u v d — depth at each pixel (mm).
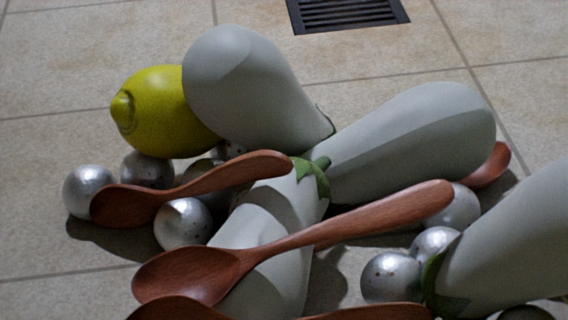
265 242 590
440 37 956
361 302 650
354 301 652
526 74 886
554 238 523
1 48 996
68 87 920
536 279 544
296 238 570
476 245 568
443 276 585
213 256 574
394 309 592
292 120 695
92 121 865
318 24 999
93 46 987
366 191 699
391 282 610
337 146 700
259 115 668
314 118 723
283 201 620
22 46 997
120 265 698
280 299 574
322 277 674
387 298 612
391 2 1029
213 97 656
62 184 787
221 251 573
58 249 717
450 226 672
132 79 714
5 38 1015
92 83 923
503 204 563
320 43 962
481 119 689
